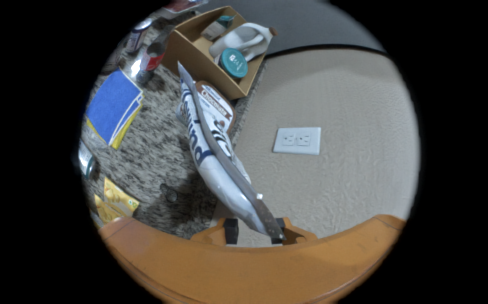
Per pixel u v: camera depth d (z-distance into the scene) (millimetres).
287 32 369
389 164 143
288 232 78
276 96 409
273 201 273
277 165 305
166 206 317
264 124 384
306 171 260
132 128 229
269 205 273
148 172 277
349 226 158
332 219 187
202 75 302
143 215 247
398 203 93
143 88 233
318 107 303
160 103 290
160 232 51
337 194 202
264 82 487
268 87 456
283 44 445
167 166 327
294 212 237
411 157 89
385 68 163
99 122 122
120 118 184
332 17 173
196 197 382
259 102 443
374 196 148
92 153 113
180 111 298
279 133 333
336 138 246
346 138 231
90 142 103
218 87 344
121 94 169
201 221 329
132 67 175
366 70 231
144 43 166
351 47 296
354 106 239
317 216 207
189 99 102
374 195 149
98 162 135
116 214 121
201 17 196
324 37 311
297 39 389
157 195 296
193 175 400
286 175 282
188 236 332
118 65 124
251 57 418
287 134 316
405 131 114
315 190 233
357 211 162
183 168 371
